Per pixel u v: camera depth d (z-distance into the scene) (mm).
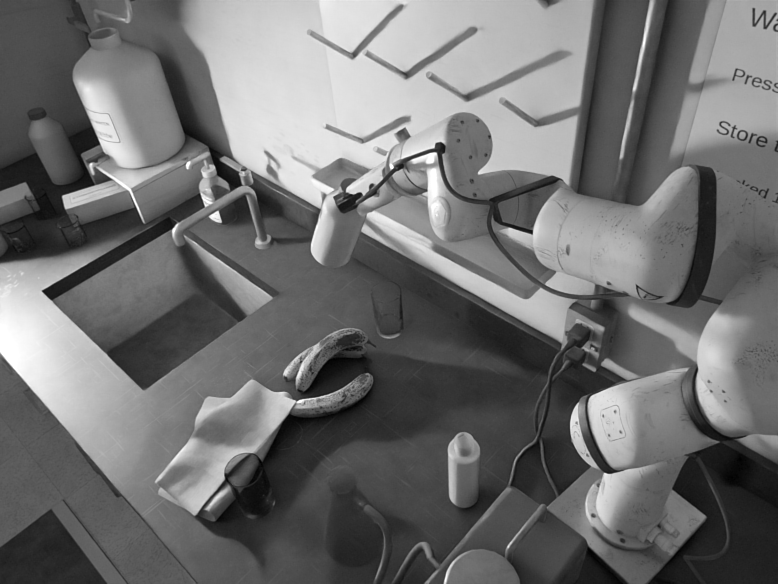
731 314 589
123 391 1334
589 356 1134
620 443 742
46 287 1579
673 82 810
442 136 780
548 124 940
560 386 1267
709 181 603
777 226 602
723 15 723
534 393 1260
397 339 1382
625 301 1070
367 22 1080
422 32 1009
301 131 1462
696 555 1021
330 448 1204
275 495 1145
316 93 1342
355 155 1316
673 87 813
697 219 591
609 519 1020
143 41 1756
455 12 944
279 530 1098
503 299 1293
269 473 1176
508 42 909
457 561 880
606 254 620
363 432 1224
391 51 1079
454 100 1042
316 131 1420
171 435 1249
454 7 940
